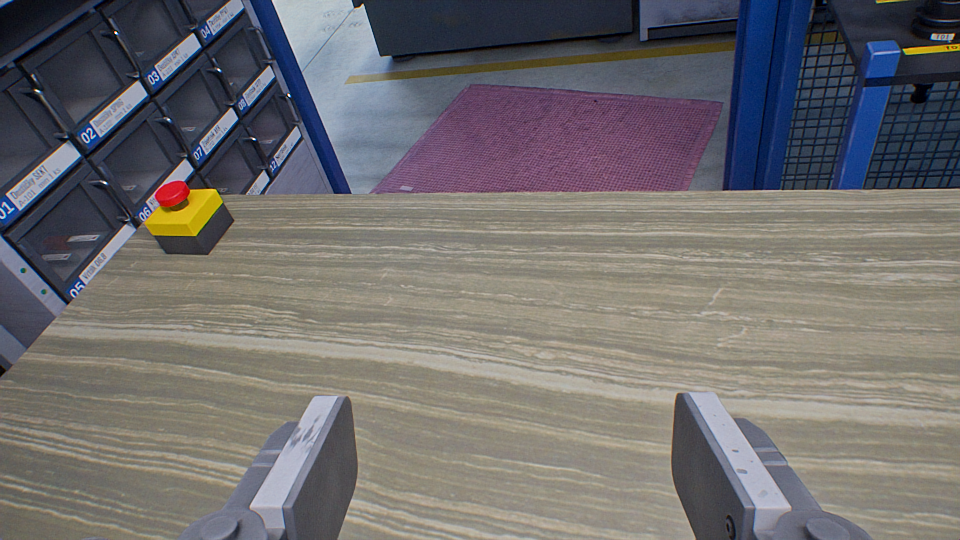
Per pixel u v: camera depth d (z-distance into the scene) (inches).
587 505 18.02
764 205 25.43
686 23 97.60
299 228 30.97
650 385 20.46
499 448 19.93
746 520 3.57
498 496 18.77
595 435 19.57
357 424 21.72
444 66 111.95
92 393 25.53
